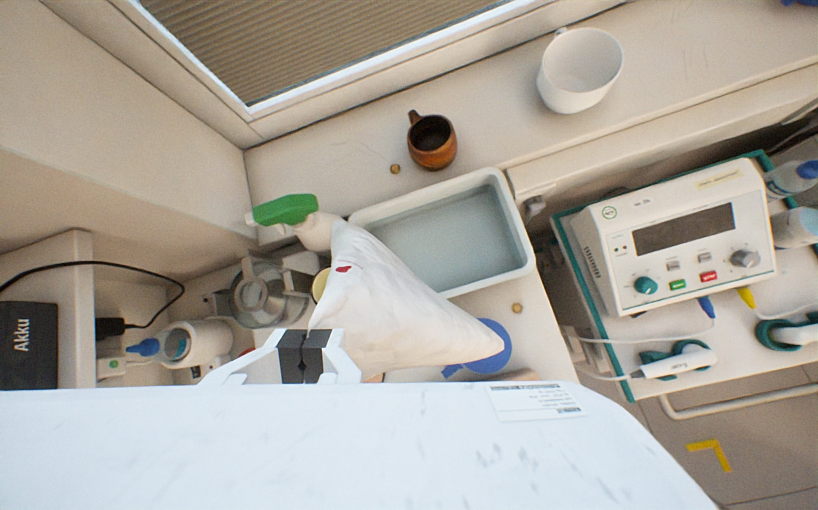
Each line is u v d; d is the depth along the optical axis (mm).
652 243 590
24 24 346
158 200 437
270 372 122
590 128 559
